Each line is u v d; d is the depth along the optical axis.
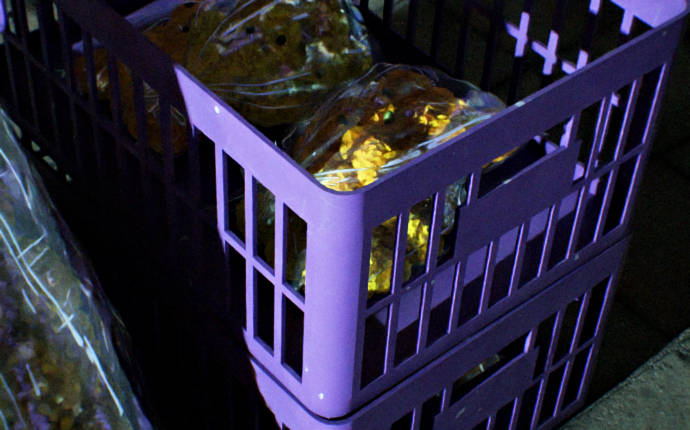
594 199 1.277
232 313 1.142
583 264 1.228
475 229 1.066
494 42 1.301
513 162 1.307
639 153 1.177
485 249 1.228
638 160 1.181
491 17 1.289
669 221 1.620
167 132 1.082
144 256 1.216
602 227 1.208
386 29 1.416
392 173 0.954
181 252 1.212
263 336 1.150
